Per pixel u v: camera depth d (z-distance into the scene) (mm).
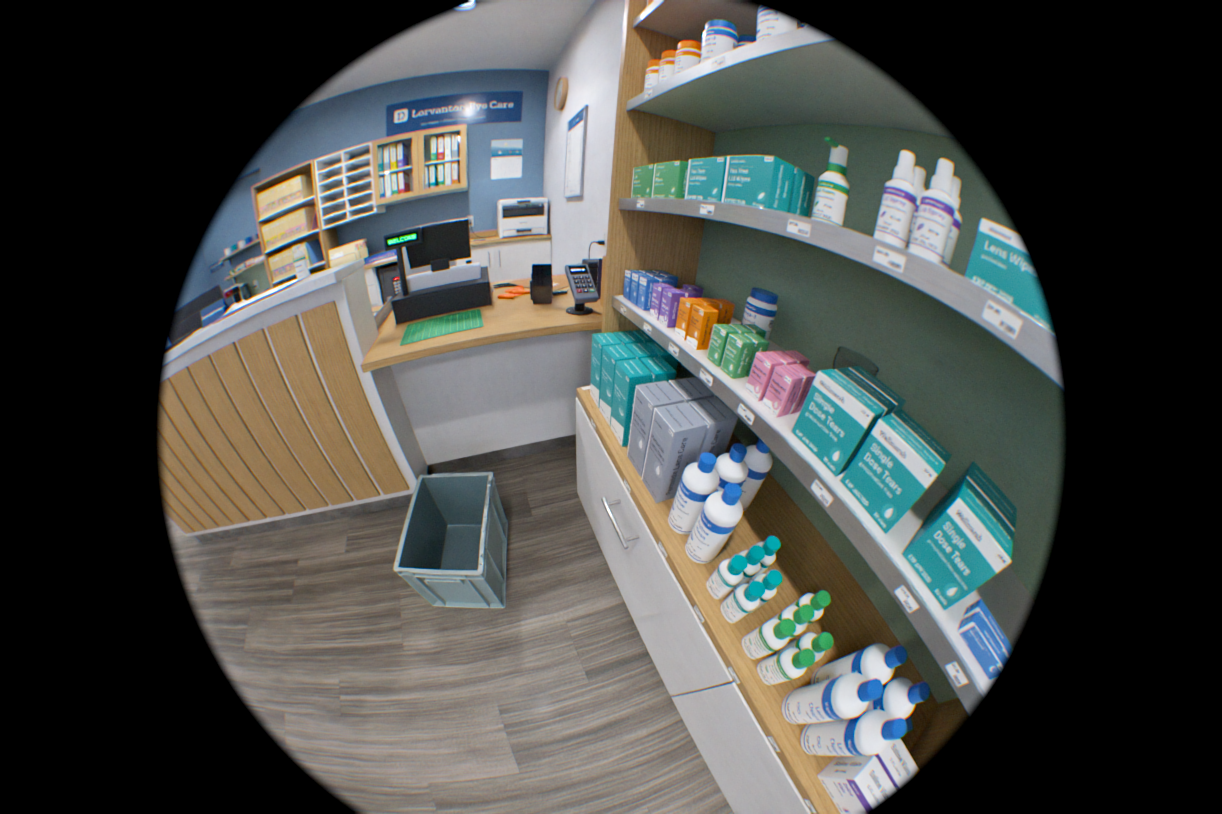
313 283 535
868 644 382
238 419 599
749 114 375
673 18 251
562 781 528
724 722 427
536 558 1151
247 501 768
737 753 382
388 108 1238
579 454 1111
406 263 1574
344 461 941
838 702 223
